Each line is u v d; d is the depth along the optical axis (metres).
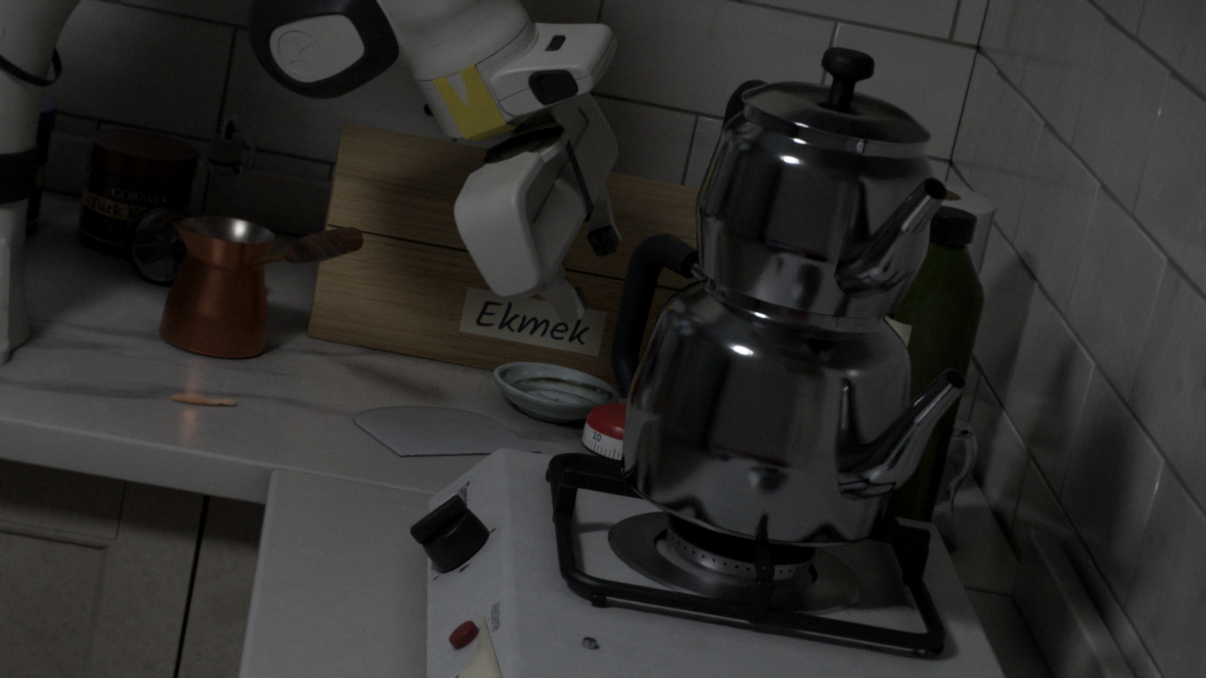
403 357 2.292
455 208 1.972
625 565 1.729
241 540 2.053
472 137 1.985
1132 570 1.862
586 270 2.286
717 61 2.566
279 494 1.945
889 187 1.654
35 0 2.029
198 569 2.058
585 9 2.548
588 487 1.750
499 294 1.977
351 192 2.259
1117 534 1.907
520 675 1.540
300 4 1.957
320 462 2.021
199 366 2.167
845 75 1.677
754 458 1.668
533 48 1.978
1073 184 2.172
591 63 1.954
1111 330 2.005
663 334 1.709
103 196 2.386
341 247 2.021
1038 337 2.194
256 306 2.202
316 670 1.682
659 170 2.591
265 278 2.423
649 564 1.731
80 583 2.063
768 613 1.662
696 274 1.787
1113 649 1.837
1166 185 1.936
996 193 2.408
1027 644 1.962
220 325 2.187
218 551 2.055
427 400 2.201
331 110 2.560
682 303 1.712
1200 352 1.803
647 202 2.400
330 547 1.871
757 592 1.657
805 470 1.671
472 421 2.167
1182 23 1.966
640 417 1.712
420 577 1.854
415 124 2.568
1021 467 2.176
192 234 2.177
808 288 1.660
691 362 1.683
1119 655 1.829
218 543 2.053
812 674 1.624
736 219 1.665
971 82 2.575
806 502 1.679
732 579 1.733
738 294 1.687
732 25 2.558
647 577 1.716
